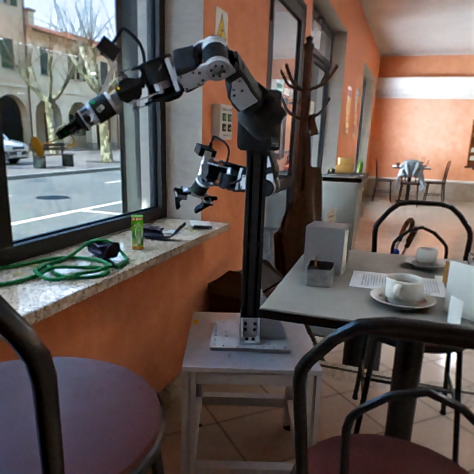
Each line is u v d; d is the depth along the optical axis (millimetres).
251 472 1467
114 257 1403
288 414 1781
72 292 1122
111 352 1568
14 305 1030
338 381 2286
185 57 1063
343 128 6237
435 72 10114
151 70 1076
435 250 1438
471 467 1710
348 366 2439
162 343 1918
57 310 1072
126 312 1625
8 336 365
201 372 1379
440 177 10572
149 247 1591
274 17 2832
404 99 10443
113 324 1558
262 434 1863
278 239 2693
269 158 1533
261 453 1753
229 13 2168
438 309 1111
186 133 2063
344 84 5831
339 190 4622
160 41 1960
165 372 1979
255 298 1528
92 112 1084
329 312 1069
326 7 4539
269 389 2192
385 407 2080
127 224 1883
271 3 2732
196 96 2008
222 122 2124
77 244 1606
